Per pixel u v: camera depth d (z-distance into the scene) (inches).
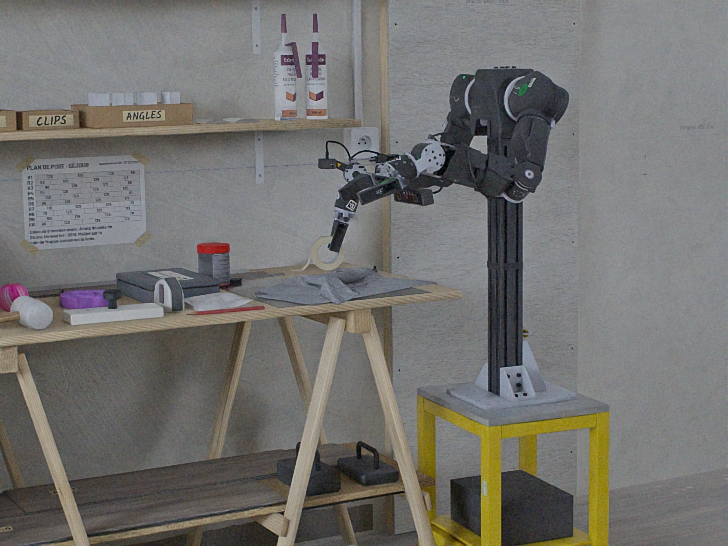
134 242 142.23
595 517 136.79
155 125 134.21
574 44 161.45
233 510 128.25
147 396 144.87
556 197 162.79
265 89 146.85
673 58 170.52
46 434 117.44
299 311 125.03
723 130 175.36
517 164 124.44
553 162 162.03
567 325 165.62
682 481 176.74
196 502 129.99
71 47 137.11
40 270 138.28
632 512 165.14
